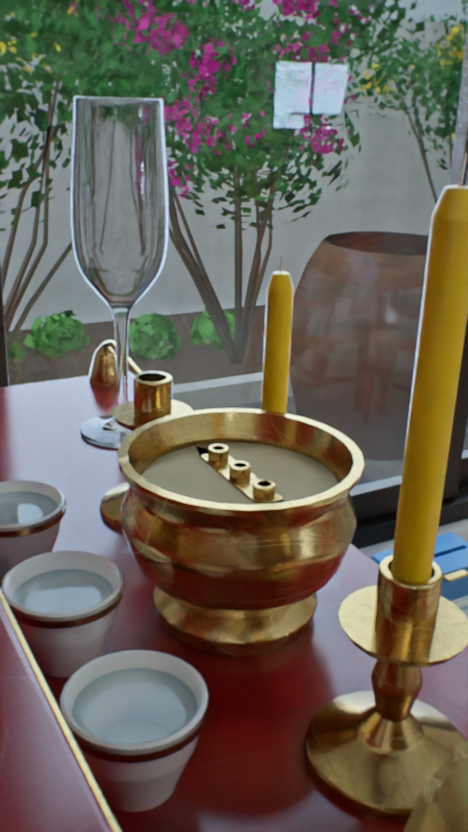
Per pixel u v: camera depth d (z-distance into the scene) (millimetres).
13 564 382
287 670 339
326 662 345
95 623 318
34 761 197
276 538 315
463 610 1047
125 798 264
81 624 312
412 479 252
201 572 317
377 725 286
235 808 272
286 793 279
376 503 1122
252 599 323
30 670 228
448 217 223
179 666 285
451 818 186
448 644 264
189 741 256
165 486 349
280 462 375
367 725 289
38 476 500
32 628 313
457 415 1142
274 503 335
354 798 272
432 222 228
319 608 381
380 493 1120
